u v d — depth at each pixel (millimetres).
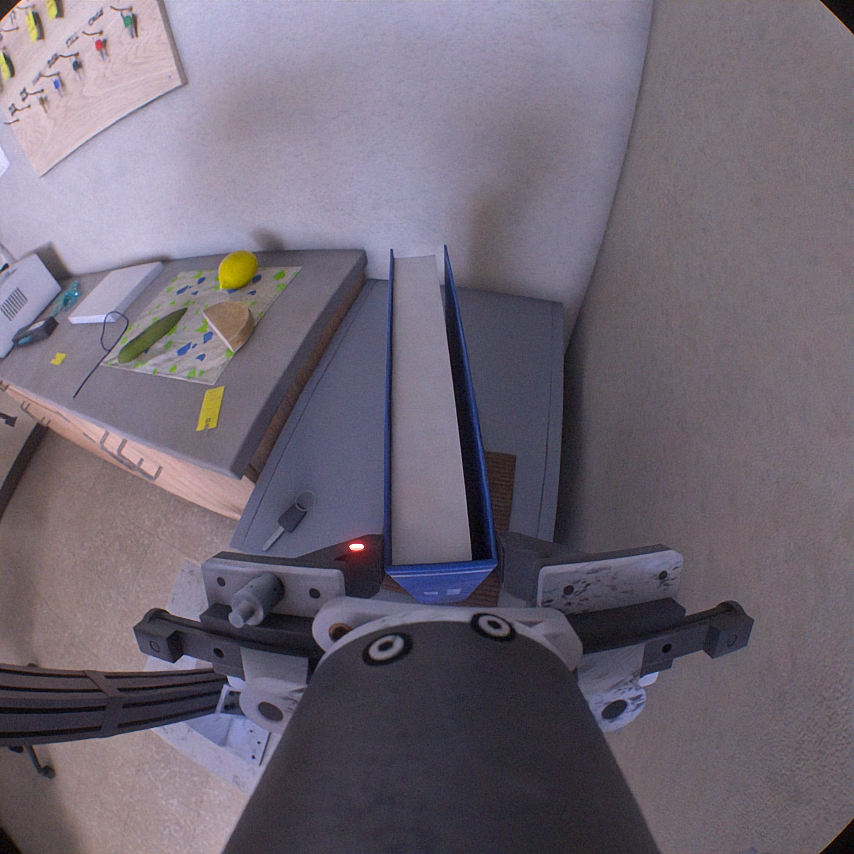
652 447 265
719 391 176
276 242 678
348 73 358
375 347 597
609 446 377
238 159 508
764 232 123
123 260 800
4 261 827
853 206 57
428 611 55
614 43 239
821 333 90
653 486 250
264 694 54
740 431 150
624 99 300
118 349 567
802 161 79
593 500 395
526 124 381
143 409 466
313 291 584
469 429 205
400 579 162
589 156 392
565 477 559
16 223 668
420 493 165
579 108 336
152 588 1021
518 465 459
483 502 163
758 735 68
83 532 1141
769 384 127
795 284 104
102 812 469
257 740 432
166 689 317
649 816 94
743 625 59
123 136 445
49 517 1181
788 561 94
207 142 474
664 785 101
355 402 534
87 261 824
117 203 611
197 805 588
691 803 77
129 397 485
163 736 419
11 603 905
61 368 571
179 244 721
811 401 96
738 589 122
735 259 156
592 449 441
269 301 580
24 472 1346
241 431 428
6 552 1055
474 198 510
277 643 73
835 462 79
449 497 163
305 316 545
